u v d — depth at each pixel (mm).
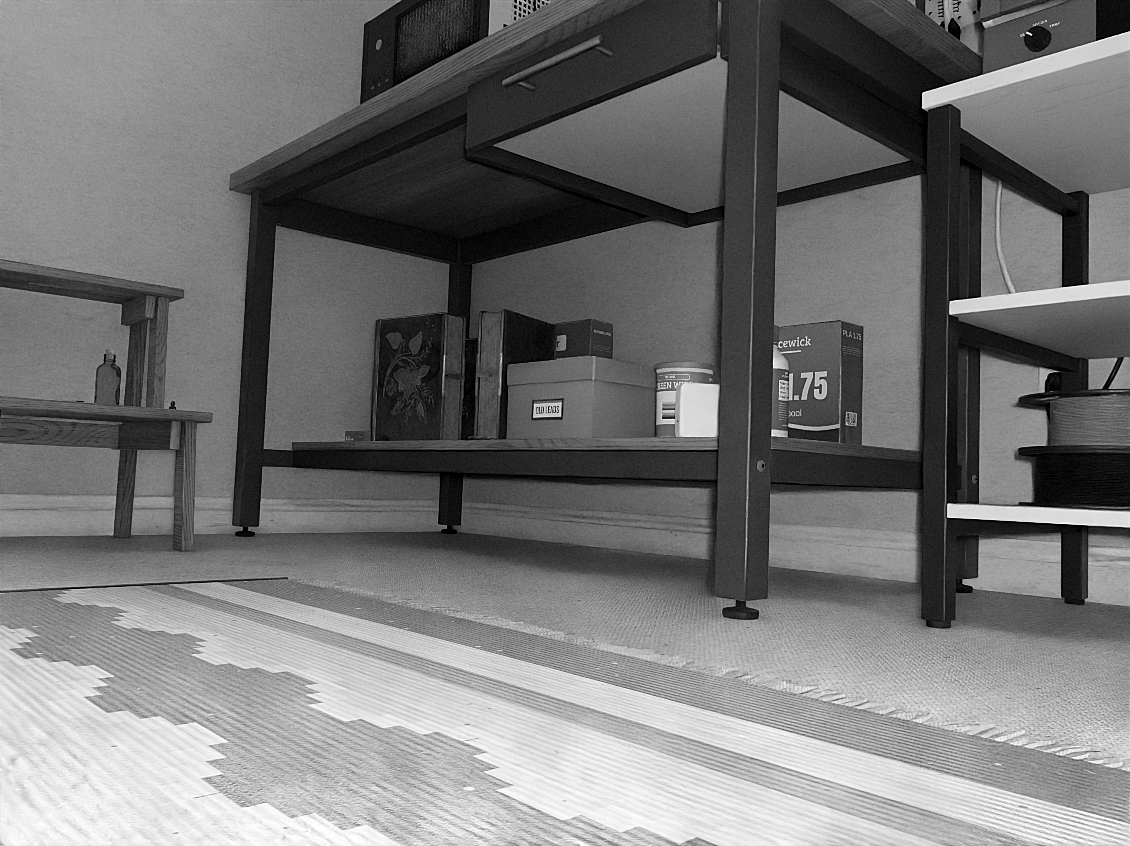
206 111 2115
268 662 695
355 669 682
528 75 1309
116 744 478
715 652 836
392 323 1983
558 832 383
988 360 1510
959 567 1419
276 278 2221
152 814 385
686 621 1019
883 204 1668
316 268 2292
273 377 2210
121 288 1752
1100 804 442
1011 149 1203
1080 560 1318
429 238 2401
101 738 487
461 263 2459
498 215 2235
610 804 418
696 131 1412
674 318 2018
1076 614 1208
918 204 1618
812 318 1761
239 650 737
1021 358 1225
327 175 1866
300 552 1704
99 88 1961
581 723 555
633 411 1581
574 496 2213
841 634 967
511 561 1678
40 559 1416
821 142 1438
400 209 2214
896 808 427
